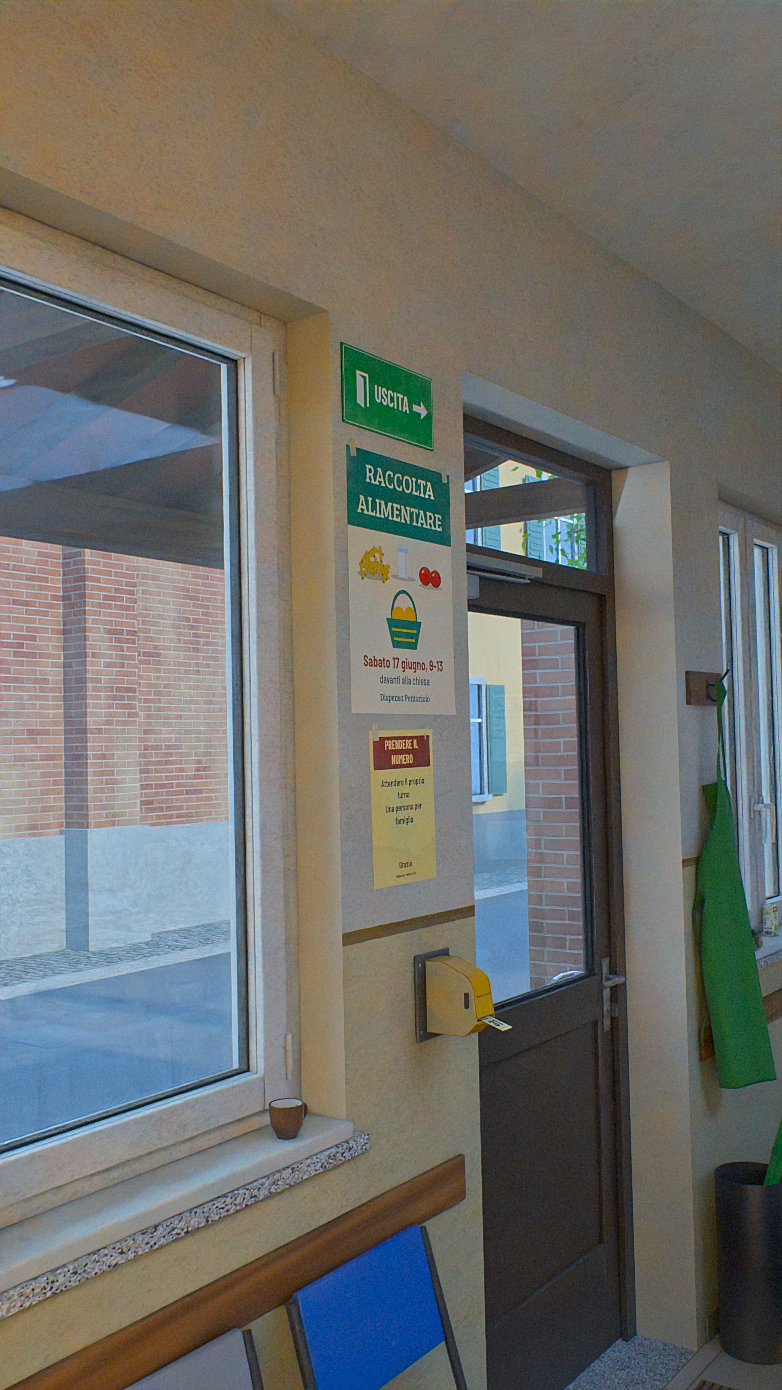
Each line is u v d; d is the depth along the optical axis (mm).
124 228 1889
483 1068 2984
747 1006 3498
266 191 2132
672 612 3506
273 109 2157
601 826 3526
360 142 2363
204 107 2015
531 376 2878
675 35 2276
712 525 3773
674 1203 3468
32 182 1731
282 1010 2188
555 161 2757
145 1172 1943
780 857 4454
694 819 3562
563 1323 3227
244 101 2095
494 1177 3004
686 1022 3458
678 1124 3466
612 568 3602
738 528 4167
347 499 2282
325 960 2239
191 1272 1884
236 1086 2085
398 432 2420
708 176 2846
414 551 2453
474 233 2694
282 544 2281
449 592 2551
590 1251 3382
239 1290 1947
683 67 2385
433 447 2519
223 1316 1916
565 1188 3291
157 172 1922
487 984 2387
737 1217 3373
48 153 1749
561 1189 3273
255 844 2167
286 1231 2064
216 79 2041
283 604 2277
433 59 2338
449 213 2614
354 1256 2186
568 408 3024
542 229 2952
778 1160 3449
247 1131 2134
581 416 3080
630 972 3560
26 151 1718
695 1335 3425
